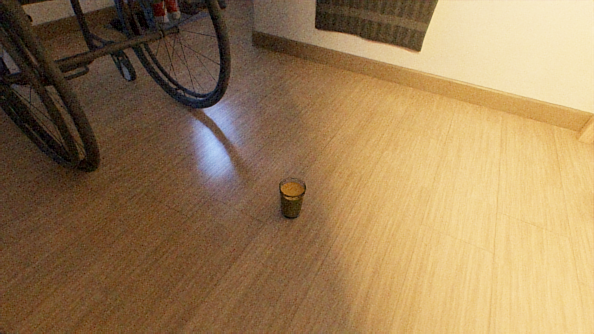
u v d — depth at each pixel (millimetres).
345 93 1409
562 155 1130
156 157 1020
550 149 1155
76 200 867
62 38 1743
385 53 1459
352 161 1050
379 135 1172
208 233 805
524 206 929
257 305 671
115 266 724
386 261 767
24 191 883
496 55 1248
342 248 789
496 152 1125
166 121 1178
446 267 762
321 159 1050
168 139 1095
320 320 653
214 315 651
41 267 714
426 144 1143
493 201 939
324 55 1607
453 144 1150
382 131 1193
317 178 979
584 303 708
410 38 1345
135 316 642
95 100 1267
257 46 1779
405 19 1318
